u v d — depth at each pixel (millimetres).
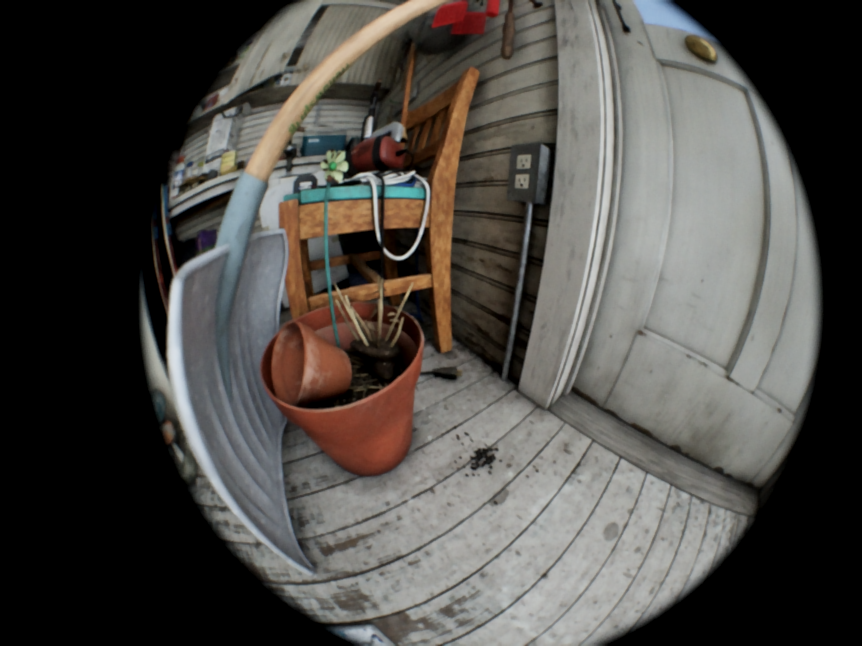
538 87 326
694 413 271
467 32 316
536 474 331
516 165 383
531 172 363
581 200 332
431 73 579
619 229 373
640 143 278
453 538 210
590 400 493
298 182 295
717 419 217
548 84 306
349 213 358
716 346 242
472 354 684
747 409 148
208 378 67
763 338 132
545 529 225
